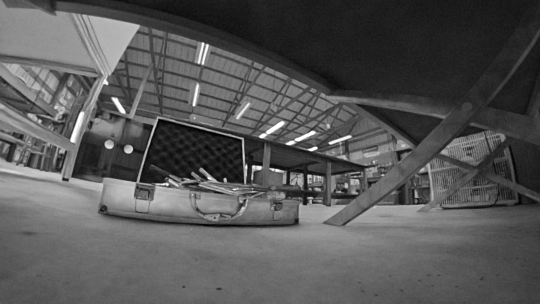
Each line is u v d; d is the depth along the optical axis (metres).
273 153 2.834
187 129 0.684
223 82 6.260
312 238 0.228
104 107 5.783
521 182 0.410
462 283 0.057
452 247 0.122
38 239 0.063
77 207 0.188
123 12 0.237
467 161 0.708
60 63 0.693
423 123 0.619
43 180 0.404
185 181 0.360
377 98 0.350
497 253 0.075
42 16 0.371
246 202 0.315
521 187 0.331
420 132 0.714
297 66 0.427
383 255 0.136
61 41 0.548
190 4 0.270
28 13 0.318
